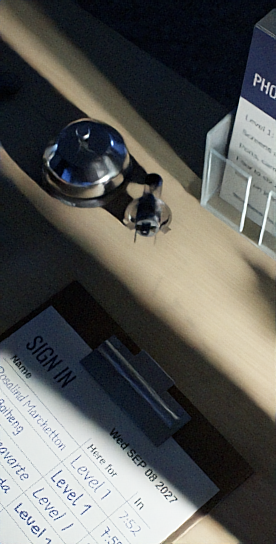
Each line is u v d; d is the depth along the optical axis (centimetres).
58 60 95.8
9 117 92.2
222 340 80.2
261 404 77.4
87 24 98.2
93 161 83.9
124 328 80.8
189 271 83.6
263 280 83.1
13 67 95.4
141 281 83.1
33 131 91.4
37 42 97.0
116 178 85.4
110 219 86.3
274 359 79.4
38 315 81.0
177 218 86.3
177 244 85.0
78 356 79.1
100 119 92.1
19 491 73.5
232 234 85.5
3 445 75.3
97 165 84.0
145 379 77.0
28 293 82.6
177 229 85.8
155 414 76.3
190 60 220.2
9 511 72.7
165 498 73.1
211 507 72.9
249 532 72.2
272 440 75.8
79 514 72.6
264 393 77.8
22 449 75.1
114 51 96.4
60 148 84.5
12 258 84.3
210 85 216.4
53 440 75.5
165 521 72.3
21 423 76.2
